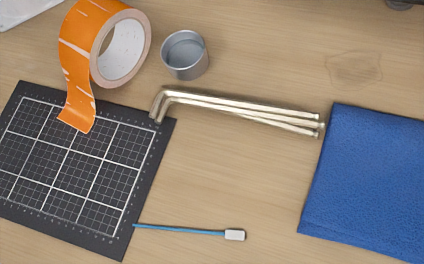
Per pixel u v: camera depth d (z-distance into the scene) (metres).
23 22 0.620
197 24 0.558
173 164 0.490
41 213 0.497
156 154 0.496
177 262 0.448
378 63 0.487
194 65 0.499
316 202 0.435
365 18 0.512
